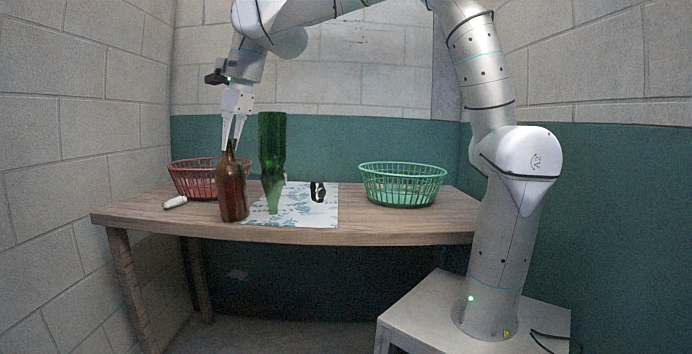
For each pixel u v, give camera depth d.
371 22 1.144
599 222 0.464
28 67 0.417
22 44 0.383
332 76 1.181
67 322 0.526
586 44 0.482
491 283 0.447
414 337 0.472
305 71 1.171
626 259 0.381
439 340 0.459
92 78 0.660
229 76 0.615
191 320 1.271
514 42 0.778
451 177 1.285
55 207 0.543
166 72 1.094
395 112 1.221
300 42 0.597
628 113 0.390
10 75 0.368
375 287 1.372
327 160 1.245
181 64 1.132
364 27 1.147
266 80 1.170
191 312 1.326
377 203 0.914
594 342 0.414
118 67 0.777
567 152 0.576
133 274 0.723
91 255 0.675
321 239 0.655
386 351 0.526
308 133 1.220
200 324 1.254
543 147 0.379
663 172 0.315
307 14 0.459
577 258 0.517
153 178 1.059
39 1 0.398
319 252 1.322
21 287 0.396
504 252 0.430
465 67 0.474
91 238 0.683
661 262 0.302
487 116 0.480
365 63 1.177
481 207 0.477
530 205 0.400
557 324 0.457
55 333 0.472
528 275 0.697
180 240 1.283
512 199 0.414
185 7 1.081
